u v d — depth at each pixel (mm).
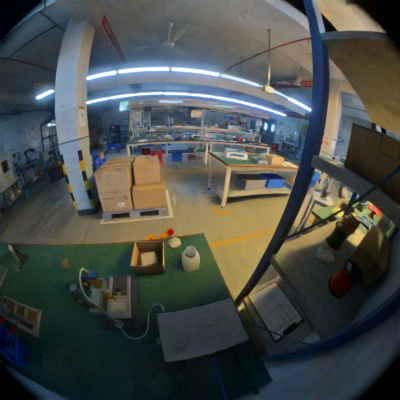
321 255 417
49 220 1668
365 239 332
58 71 724
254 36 1434
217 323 319
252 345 298
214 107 3836
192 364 251
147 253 579
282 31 989
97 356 204
